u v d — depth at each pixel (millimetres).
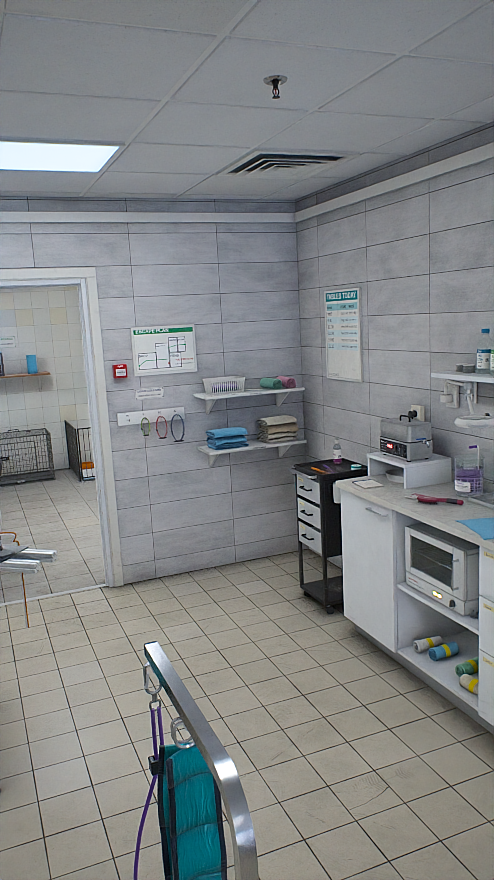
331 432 4746
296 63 2195
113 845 2393
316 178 4091
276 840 2376
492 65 2320
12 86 2266
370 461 3765
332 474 3967
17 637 4046
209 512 4939
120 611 4334
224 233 4682
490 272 3165
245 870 734
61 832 2468
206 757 807
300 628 3967
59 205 4260
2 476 7930
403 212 3714
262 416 4987
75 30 1862
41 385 8513
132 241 4458
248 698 3269
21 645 3941
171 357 4655
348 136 3147
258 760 2809
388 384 4036
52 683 3503
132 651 3798
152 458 4720
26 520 6500
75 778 2758
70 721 3158
